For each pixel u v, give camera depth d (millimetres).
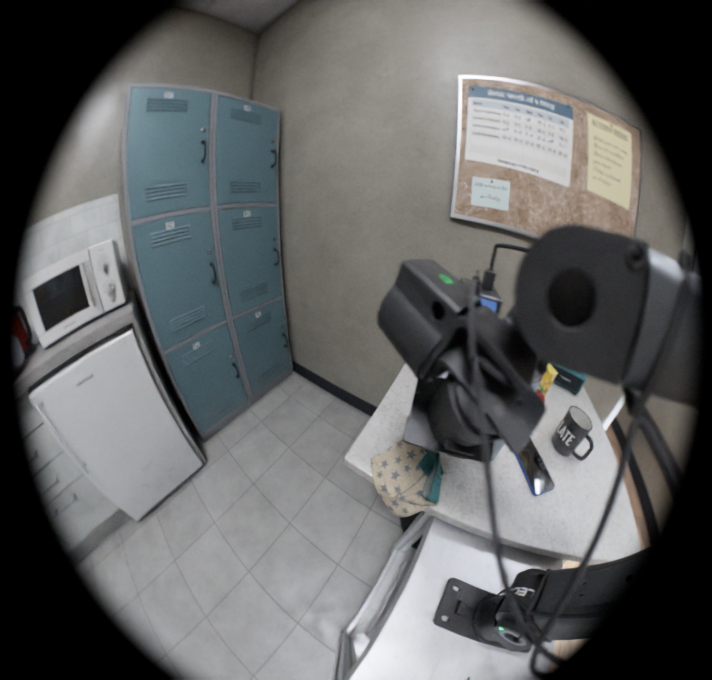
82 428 283
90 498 266
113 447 409
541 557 174
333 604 486
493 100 391
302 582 548
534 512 226
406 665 96
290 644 325
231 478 887
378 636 136
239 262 1007
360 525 786
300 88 736
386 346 1098
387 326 159
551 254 58
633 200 207
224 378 1097
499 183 522
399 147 675
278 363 1507
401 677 82
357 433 1249
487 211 589
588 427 267
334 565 625
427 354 130
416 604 171
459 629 124
